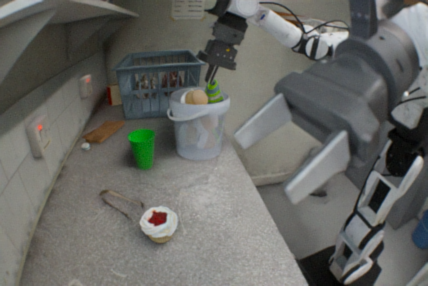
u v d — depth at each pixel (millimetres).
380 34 168
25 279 296
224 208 576
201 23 1401
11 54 280
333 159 162
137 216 532
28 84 469
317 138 216
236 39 623
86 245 429
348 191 2031
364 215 780
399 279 1068
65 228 458
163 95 1342
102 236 461
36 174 499
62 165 683
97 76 1188
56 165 642
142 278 383
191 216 547
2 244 276
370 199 809
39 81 535
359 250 821
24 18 260
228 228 518
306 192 167
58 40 638
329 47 647
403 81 165
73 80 817
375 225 755
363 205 806
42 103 553
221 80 1614
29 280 298
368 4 151
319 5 1475
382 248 1030
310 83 193
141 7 1261
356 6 165
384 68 165
